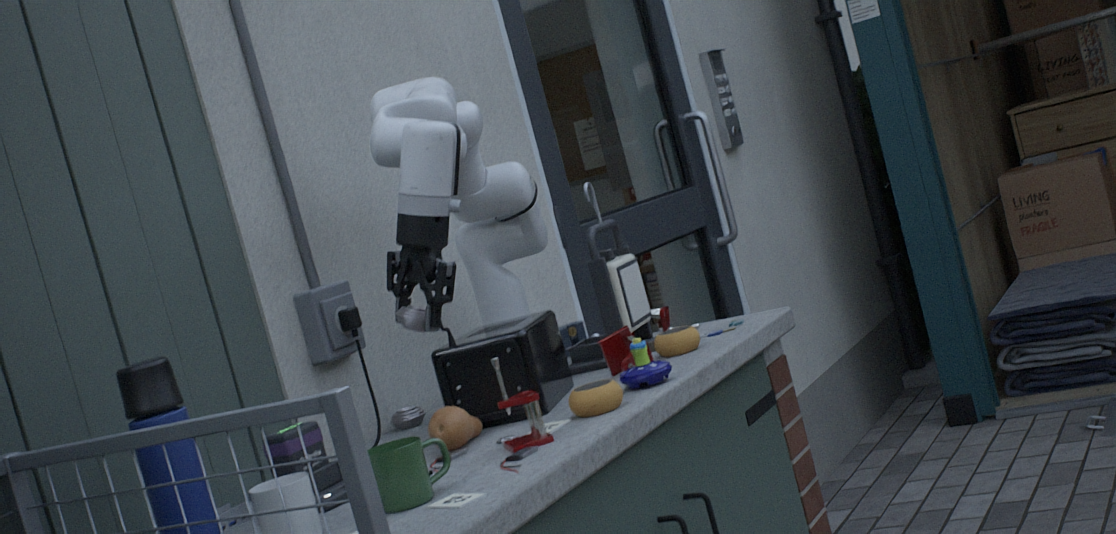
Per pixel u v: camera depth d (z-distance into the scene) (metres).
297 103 2.336
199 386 2.015
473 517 1.542
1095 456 3.783
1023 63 6.776
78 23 1.945
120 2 2.031
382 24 2.613
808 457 2.602
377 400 2.364
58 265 1.832
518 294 2.520
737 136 4.130
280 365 2.163
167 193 2.037
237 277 2.128
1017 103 6.730
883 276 5.344
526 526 1.682
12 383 1.726
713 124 4.053
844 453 4.493
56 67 1.893
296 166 2.299
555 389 2.182
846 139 5.276
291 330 2.204
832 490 4.144
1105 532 3.179
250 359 2.116
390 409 2.392
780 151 4.548
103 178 1.927
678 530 2.051
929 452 4.282
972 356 4.445
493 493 1.639
